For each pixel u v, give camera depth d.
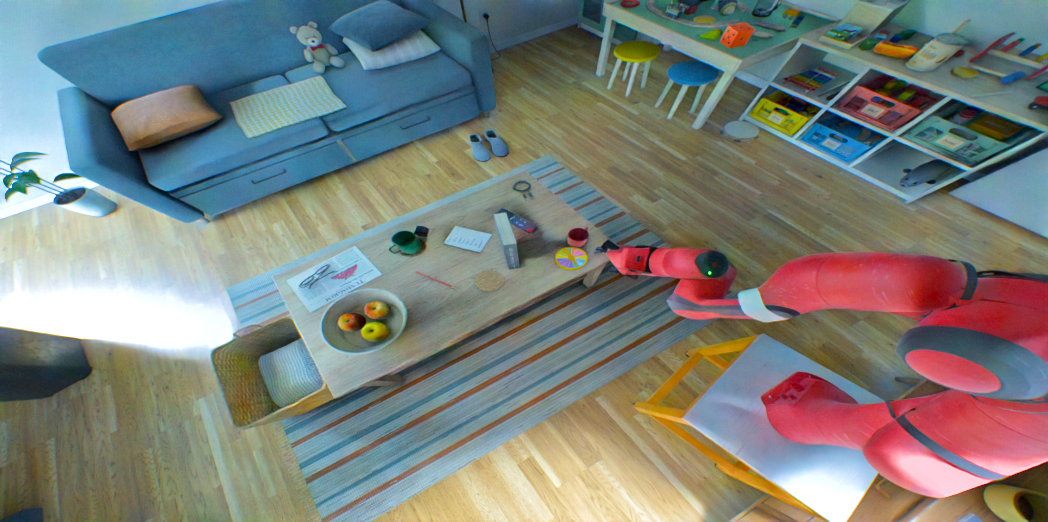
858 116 1.657
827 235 1.671
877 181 1.769
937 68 1.443
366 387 1.426
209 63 1.803
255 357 1.442
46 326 1.676
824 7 1.791
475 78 1.945
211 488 1.277
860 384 1.323
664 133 2.111
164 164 1.619
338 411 1.384
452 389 1.401
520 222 1.252
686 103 2.244
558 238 1.225
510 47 2.728
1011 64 1.427
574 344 1.466
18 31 1.509
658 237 1.723
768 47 1.694
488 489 1.222
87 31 1.605
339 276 1.194
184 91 1.723
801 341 1.420
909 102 1.689
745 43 1.701
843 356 1.380
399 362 1.029
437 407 1.369
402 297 1.141
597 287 1.597
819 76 1.819
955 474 0.467
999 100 1.321
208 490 1.274
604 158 2.032
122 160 1.553
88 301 1.736
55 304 1.739
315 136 1.763
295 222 1.923
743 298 0.592
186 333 1.611
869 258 0.446
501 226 0.999
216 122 1.755
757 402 0.864
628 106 2.264
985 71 1.401
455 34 1.782
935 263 0.398
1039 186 1.491
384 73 1.895
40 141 1.866
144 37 1.608
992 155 1.500
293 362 1.349
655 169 1.962
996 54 1.390
